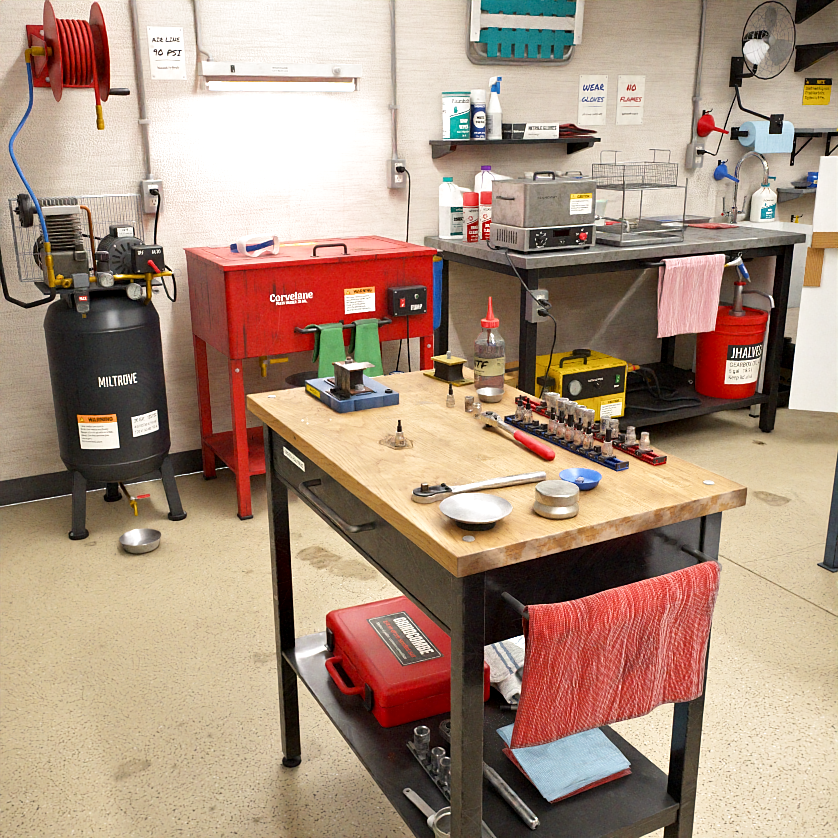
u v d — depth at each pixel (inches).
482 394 72.70
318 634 83.26
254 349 130.38
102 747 87.48
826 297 158.80
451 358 79.30
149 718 91.62
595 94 171.88
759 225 192.54
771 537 129.62
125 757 86.07
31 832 77.17
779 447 164.66
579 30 164.19
